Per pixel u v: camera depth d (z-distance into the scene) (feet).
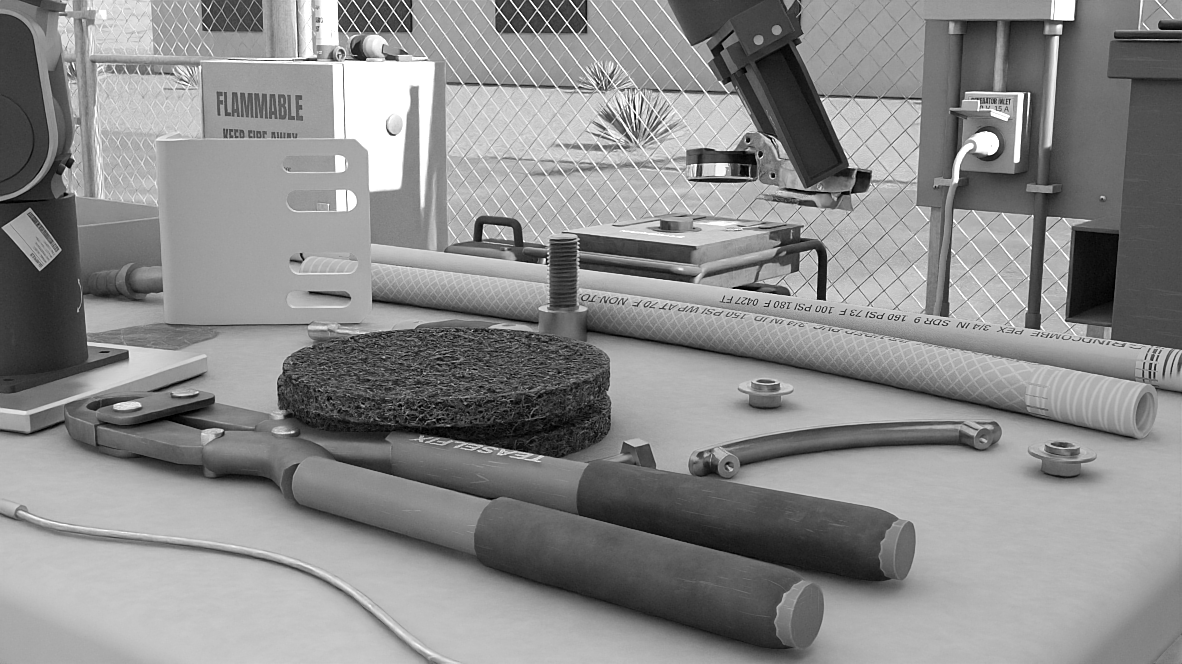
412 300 3.271
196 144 2.988
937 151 11.470
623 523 1.780
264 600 1.589
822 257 12.142
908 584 1.646
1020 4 10.409
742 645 1.479
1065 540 1.793
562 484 1.828
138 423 2.129
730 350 2.792
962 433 2.191
